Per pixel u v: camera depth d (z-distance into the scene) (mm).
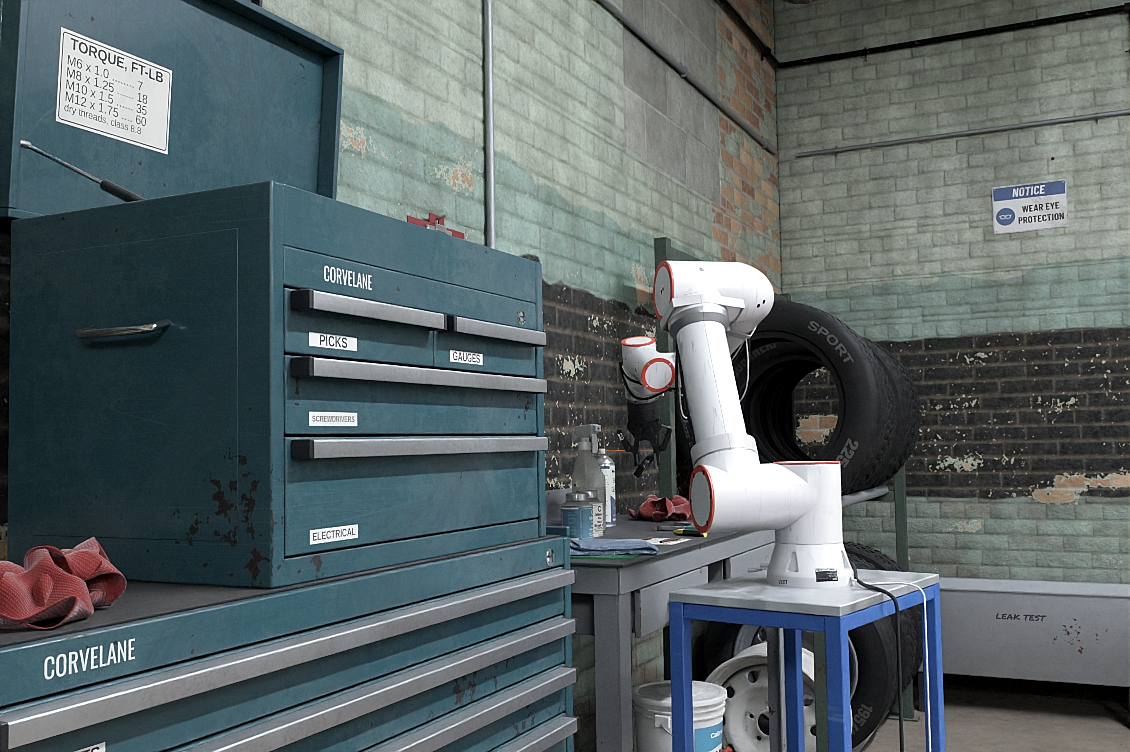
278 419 1186
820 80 5128
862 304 4996
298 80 1928
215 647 1065
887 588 1805
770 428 4190
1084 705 4416
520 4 2825
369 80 2204
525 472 1705
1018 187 4719
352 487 1304
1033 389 4662
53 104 1478
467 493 1544
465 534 1538
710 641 3686
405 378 1367
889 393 3653
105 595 1036
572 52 3115
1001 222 4743
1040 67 4709
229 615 1084
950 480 4796
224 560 1197
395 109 2293
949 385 4815
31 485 1339
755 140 4849
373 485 1342
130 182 1599
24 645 877
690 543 2252
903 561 4271
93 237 1311
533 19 2890
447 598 1450
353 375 1270
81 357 1309
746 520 1827
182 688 989
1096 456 4547
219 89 1755
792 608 1671
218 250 1220
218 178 1759
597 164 3236
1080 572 4552
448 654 1452
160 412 1248
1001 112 4767
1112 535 4505
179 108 1680
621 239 3384
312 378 1245
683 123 3965
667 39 3844
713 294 2006
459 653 1471
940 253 4855
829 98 5105
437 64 2444
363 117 2179
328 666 1220
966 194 4817
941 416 4823
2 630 933
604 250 3271
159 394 1250
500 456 1635
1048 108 4683
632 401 2540
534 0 2906
